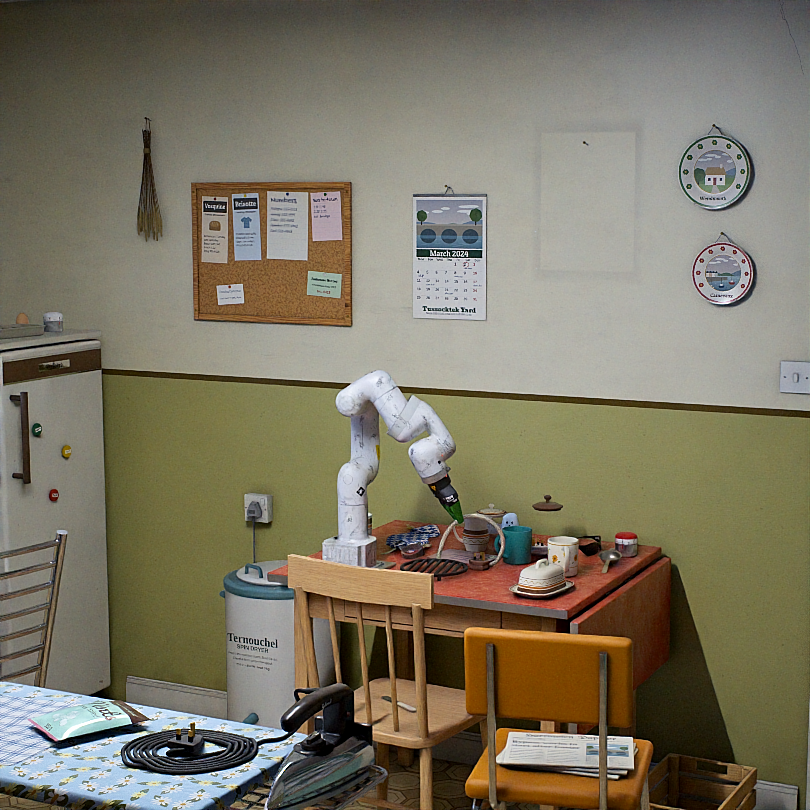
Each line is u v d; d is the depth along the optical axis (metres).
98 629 5.206
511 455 4.645
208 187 4.986
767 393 4.280
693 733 4.496
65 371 4.972
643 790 3.690
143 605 5.325
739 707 4.425
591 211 4.442
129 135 5.116
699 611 4.443
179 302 5.108
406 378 4.770
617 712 3.280
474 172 4.587
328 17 4.739
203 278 5.045
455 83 4.580
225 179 4.972
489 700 3.334
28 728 2.560
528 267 4.548
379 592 3.668
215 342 5.064
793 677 4.344
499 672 3.325
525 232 4.539
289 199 4.866
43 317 5.076
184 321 5.108
